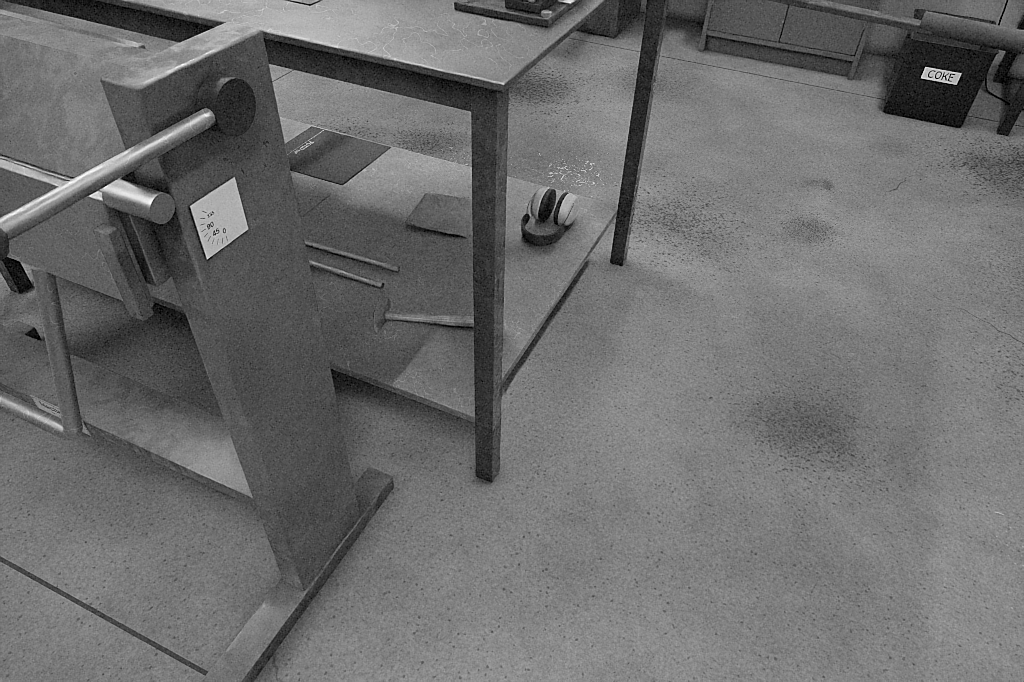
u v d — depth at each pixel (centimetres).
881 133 283.2
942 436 167.6
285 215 92.6
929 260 220.1
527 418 167.7
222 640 127.1
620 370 180.5
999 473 160.1
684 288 206.0
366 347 157.5
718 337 190.8
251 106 77.8
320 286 172.7
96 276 85.1
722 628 131.6
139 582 134.7
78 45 79.3
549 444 162.2
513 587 136.3
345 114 280.8
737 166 259.9
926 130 286.4
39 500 147.2
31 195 80.1
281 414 105.8
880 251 222.8
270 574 136.7
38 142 78.7
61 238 83.1
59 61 78.2
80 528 142.7
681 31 360.6
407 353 156.5
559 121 282.1
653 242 222.6
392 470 155.5
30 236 85.9
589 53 335.2
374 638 128.2
